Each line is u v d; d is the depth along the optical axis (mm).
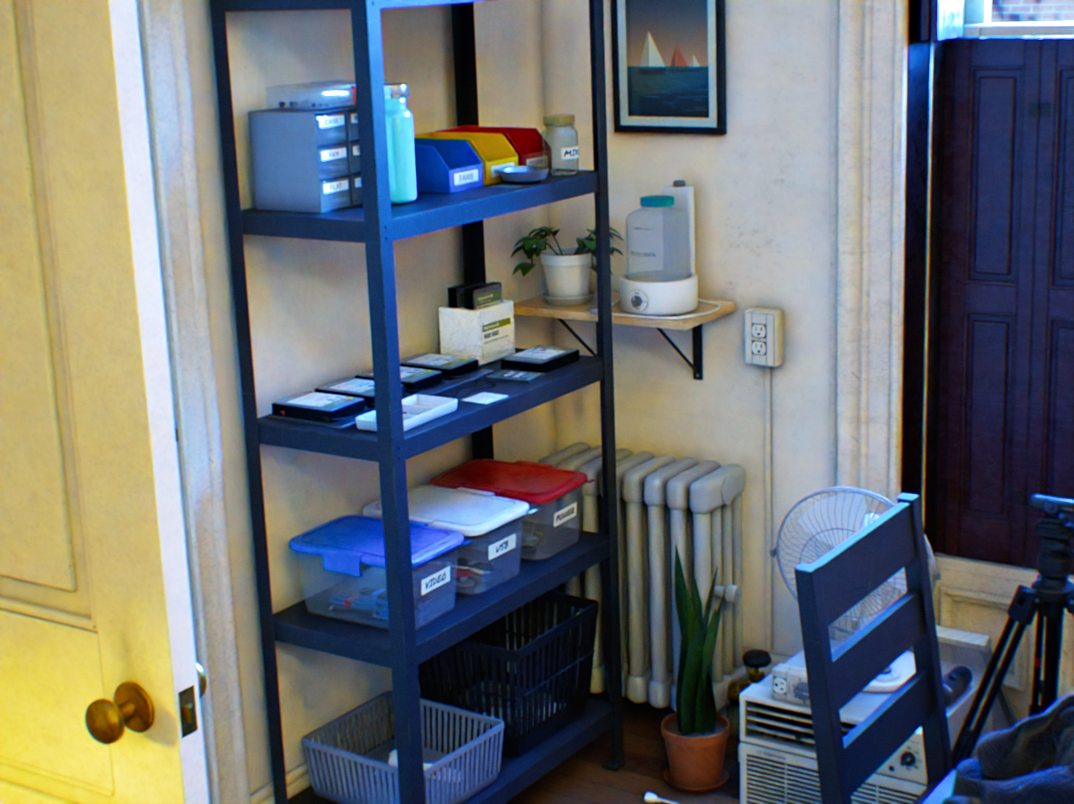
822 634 2506
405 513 3169
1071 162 3631
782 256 3826
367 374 3527
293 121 3139
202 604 3277
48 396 1981
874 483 3813
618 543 3976
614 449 3771
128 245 1848
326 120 3136
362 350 3617
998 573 3910
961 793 2711
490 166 3463
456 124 3804
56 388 1981
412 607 3218
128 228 1842
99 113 1827
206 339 3202
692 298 3800
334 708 3667
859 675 2619
